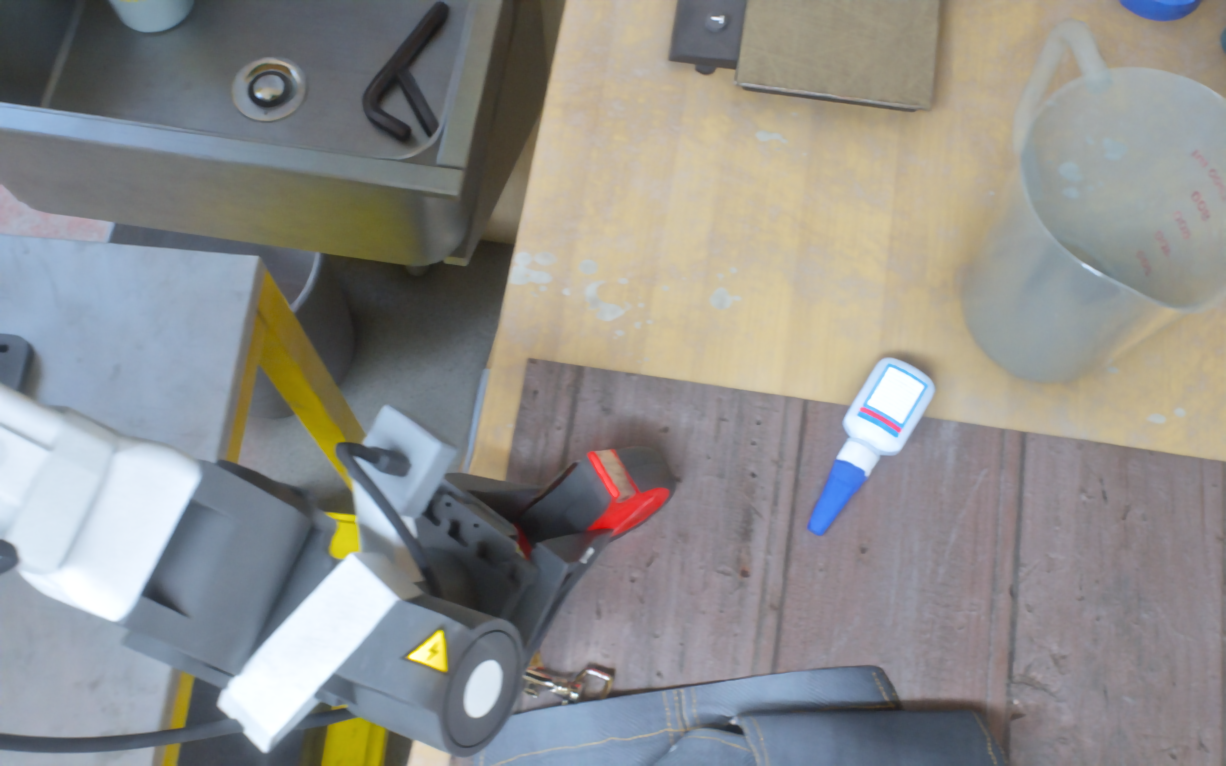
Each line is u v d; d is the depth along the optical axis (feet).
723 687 2.280
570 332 2.538
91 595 1.459
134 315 2.611
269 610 1.639
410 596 1.699
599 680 2.301
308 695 1.623
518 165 5.169
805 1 2.707
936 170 2.646
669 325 2.539
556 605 2.194
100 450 1.454
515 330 2.541
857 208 2.620
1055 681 2.286
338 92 3.639
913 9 2.696
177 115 3.623
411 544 1.727
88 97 3.648
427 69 3.660
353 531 4.704
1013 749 2.248
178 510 1.521
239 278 2.635
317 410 3.296
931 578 2.353
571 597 2.353
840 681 2.284
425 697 1.584
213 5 3.747
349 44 3.693
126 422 2.533
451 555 2.045
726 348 2.520
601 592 2.355
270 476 5.533
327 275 5.001
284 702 1.625
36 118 2.864
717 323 2.539
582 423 2.467
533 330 2.541
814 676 2.289
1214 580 2.343
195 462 1.546
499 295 5.804
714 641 2.321
